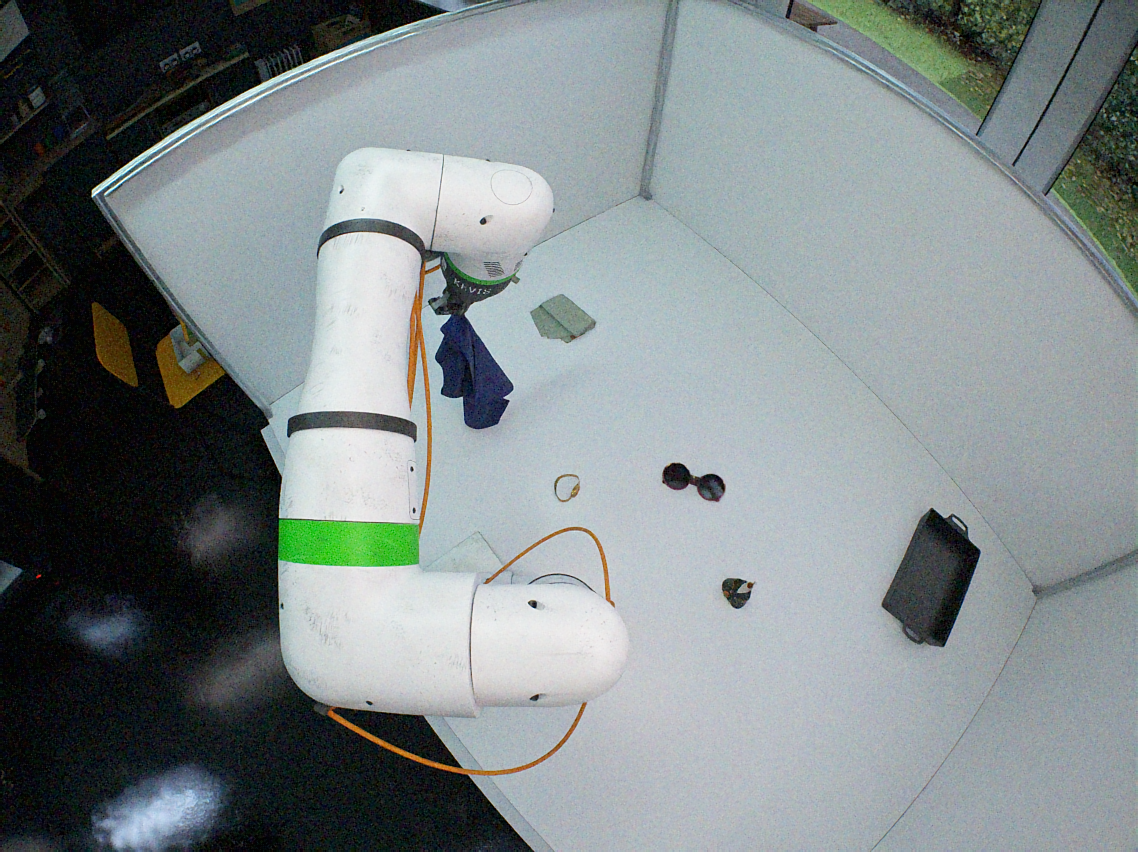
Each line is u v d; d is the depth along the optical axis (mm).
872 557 1034
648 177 1487
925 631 902
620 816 796
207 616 1617
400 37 703
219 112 595
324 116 750
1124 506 644
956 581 993
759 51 912
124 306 2334
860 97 798
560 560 1035
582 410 1194
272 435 1150
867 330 1149
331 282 419
